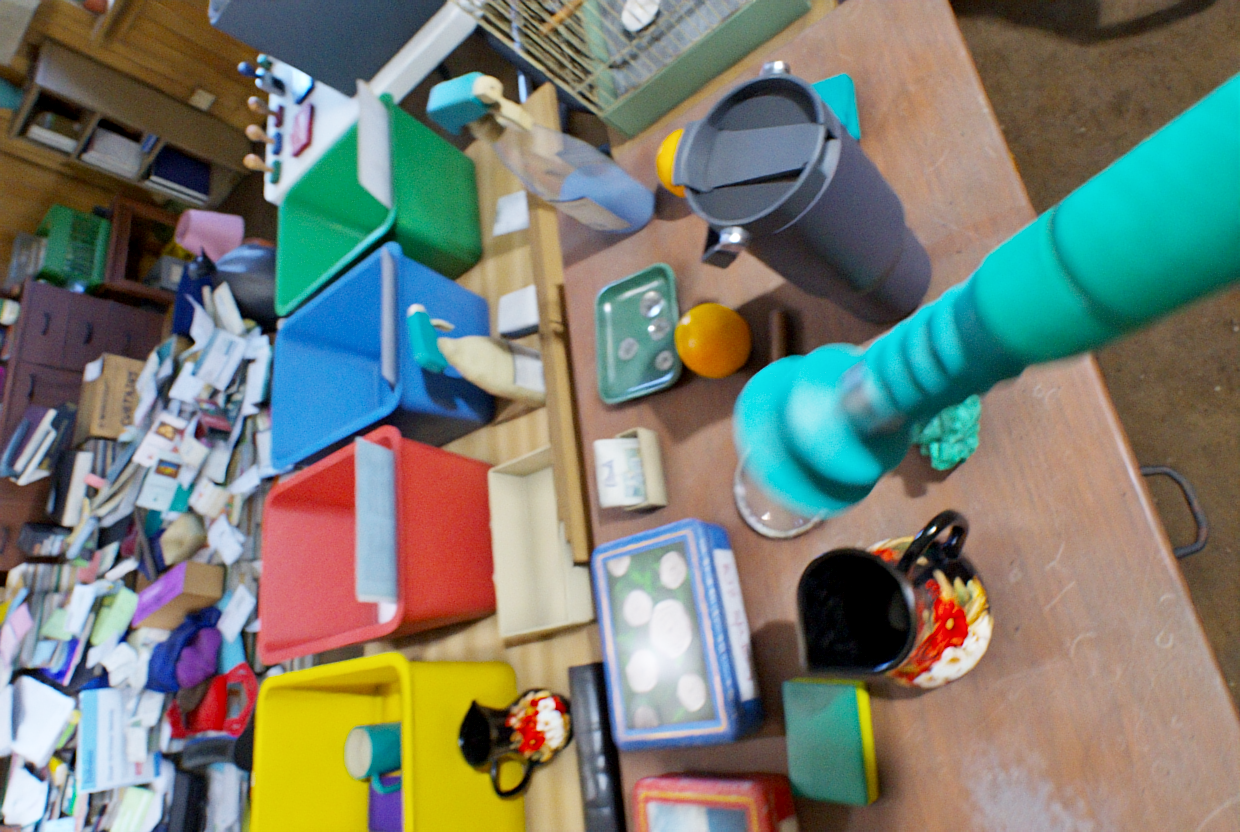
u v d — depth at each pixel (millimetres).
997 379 99
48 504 3042
